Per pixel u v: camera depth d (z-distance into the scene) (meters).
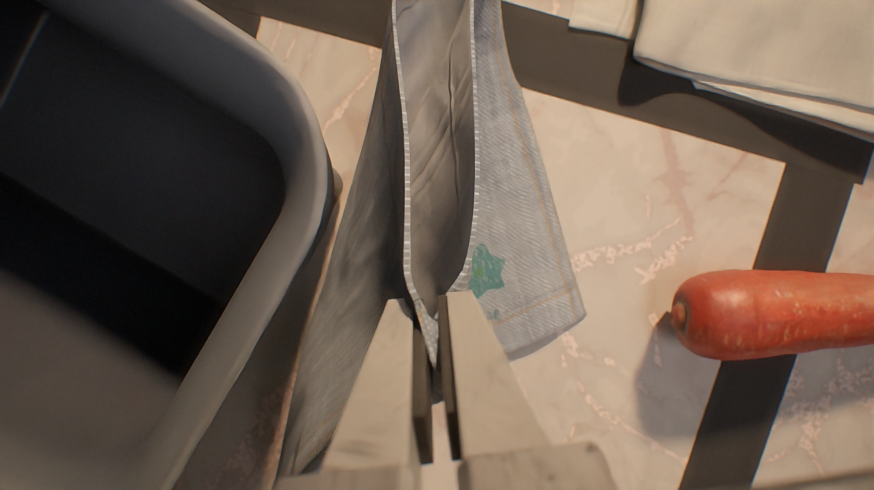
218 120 0.240
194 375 0.120
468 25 0.162
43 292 0.180
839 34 0.225
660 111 0.243
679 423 0.255
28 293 0.176
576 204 0.247
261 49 0.105
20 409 0.138
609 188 0.246
